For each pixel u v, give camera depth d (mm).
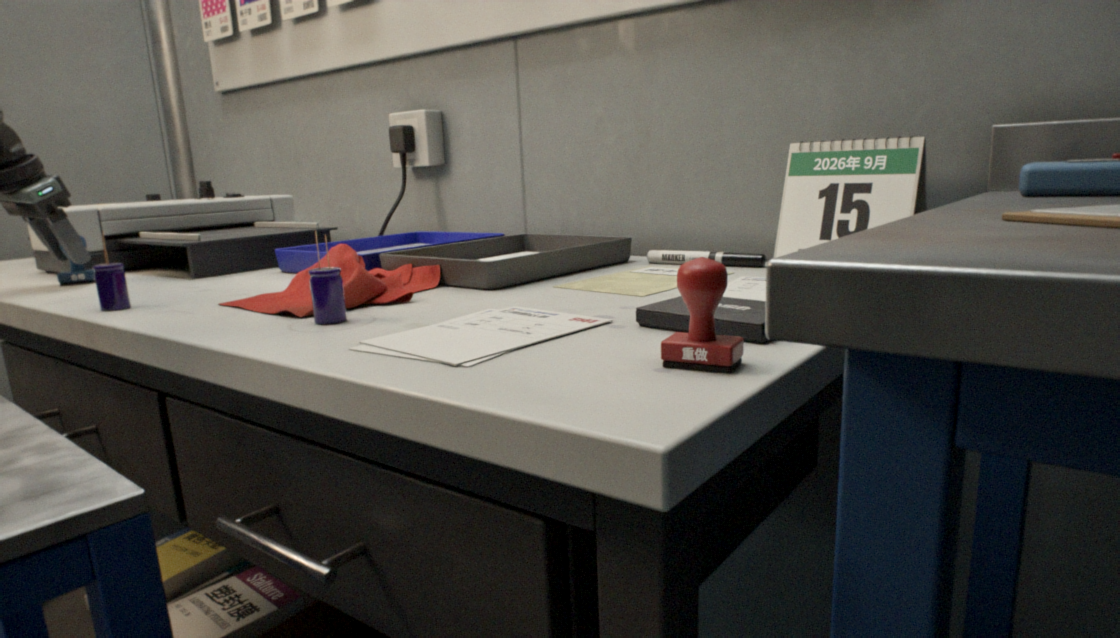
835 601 295
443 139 1120
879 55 728
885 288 229
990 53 671
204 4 1376
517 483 394
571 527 406
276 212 1156
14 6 1340
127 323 612
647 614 357
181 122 1582
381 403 402
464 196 1119
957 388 252
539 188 1027
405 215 1210
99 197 1485
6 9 1331
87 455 526
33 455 530
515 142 1036
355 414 420
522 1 958
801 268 244
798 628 924
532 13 952
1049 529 725
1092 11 620
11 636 761
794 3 767
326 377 430
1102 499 692
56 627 1243
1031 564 742
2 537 407
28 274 1015
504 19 982
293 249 926
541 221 1038
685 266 394
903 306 226
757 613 956
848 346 240
